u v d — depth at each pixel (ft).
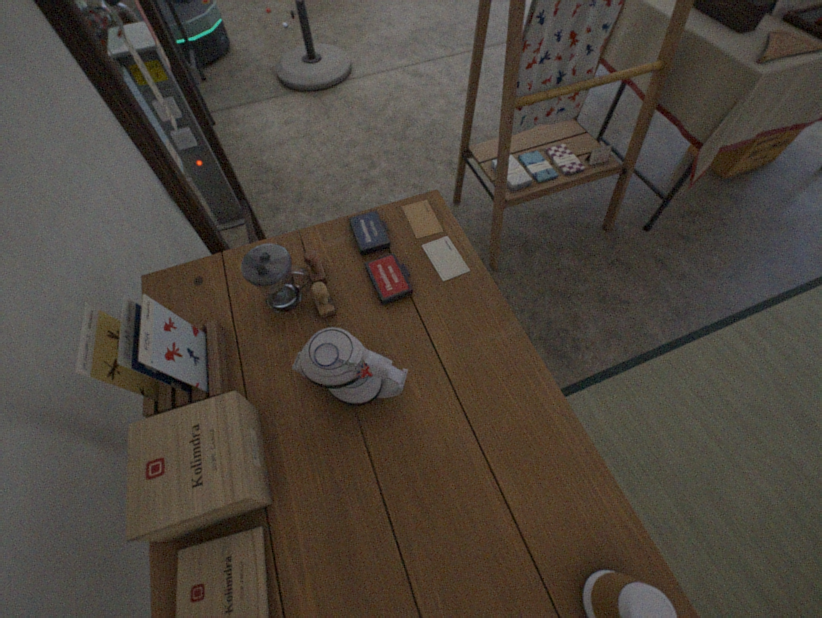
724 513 3.711
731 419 4.155
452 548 1.575
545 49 3.611
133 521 1.409
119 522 2.049
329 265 2.338
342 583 1.527
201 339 1.966
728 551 3.555
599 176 4.856
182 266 2.372
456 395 1.917
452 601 1.487
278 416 1.876
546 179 4.713
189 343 1.853
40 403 1.775
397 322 2.122
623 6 4.456
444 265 2.304
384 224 2.422
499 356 1.998
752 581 3.437
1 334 1.714
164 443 1.549
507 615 1.460
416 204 2.570
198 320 2.170
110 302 2.671
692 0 3.608
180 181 2.133
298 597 1.509
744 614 3.322
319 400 1.910
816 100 4.000
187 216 2.322
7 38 2.553
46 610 1.534
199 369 1.857
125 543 2.044
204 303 2.228
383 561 1.560
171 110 4.264
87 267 2.546
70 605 1.640
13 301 1.870
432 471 1.727
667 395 4.310
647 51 4.358
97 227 2.816
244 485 1.459
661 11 4.097
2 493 1.490
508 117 3.779
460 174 5.470
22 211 2.147
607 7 3.472
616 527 1.593
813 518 3.668
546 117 4.277
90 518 1.872
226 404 1.623
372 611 1.479
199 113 3.616
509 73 3.526
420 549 1.577
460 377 1.947
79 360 1.512
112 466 2.133
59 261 2.304
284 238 2.460
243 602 1.464
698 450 4.006
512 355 1.999
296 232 2.483
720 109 3.806
